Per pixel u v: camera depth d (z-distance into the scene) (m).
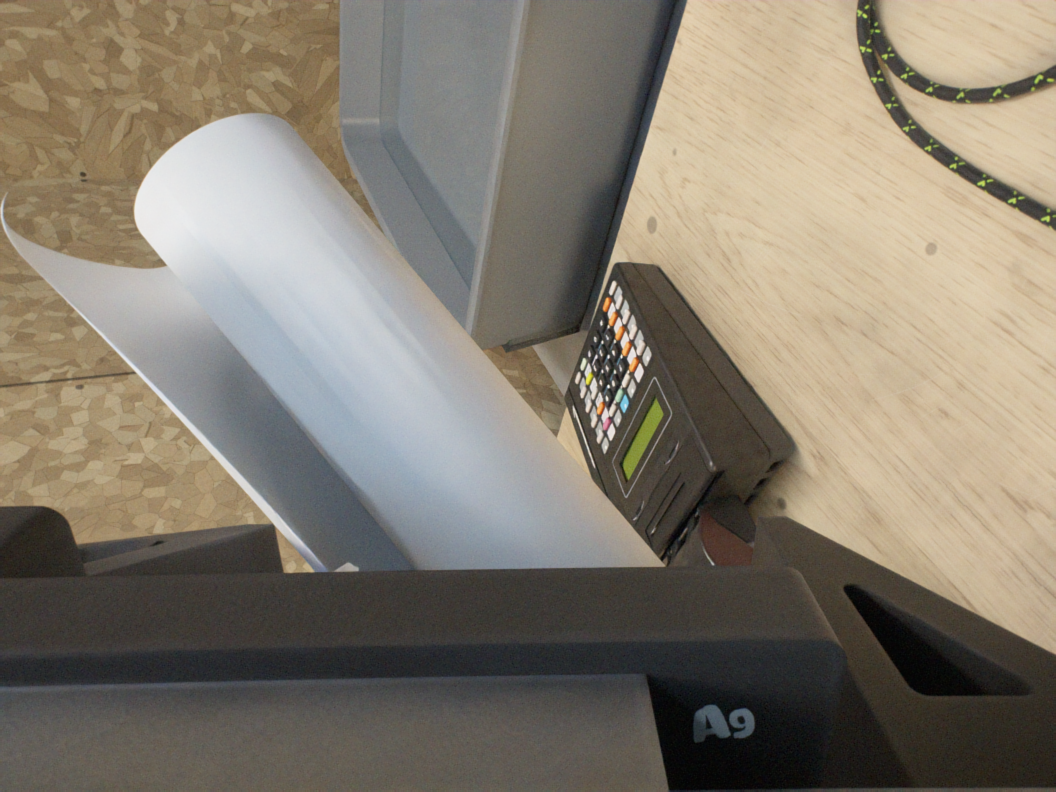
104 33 0.826
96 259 0.799
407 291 0.103
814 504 0.394
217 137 0.101
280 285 0.098
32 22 0.794
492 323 0.617
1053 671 0.073
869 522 0.362
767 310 0.406
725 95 0.413
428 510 0.095
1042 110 0.266
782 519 0.100
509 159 0.514
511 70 0.459
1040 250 0.273
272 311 0.098
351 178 1.059
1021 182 0.276
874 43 0.318
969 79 0.288
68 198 0.878
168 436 0.632
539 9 0.451
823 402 0.378
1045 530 0.285
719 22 0.410
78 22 0.810
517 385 0.776
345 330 0.097
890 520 0.350
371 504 0.101
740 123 0.406
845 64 0.339
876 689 0.070
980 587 0.313
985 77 0.283
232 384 0.116
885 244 0.332
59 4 0.793
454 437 0.095
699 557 0.377
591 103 0.518
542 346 0.773
